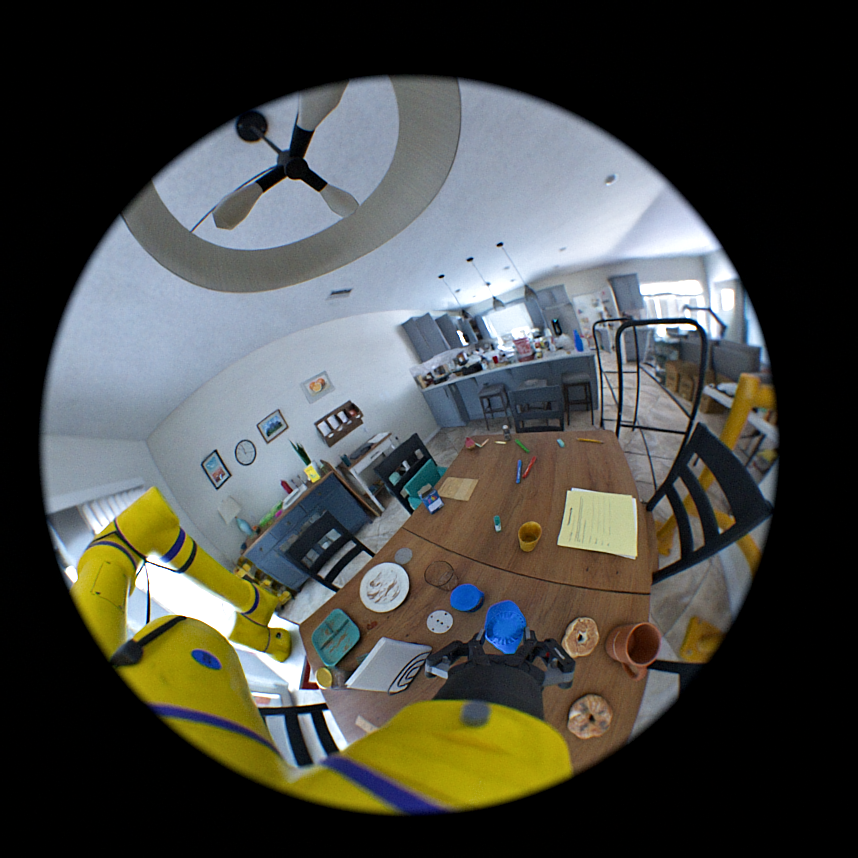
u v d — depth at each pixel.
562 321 2.090
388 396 2.637
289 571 1.142
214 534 0.817
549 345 1.471
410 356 2.969
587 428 1.232
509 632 0.079
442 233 0.711
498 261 1.326
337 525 0.782
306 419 1.818
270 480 1.484
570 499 0.359
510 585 0.278
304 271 0.201
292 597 1.046
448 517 0.625
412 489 0.988
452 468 0.896
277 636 0.219
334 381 2.049
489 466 0.755
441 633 0.235
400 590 0.400
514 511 0.482
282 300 0.865
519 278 2.003
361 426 2.332
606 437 0.389
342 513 1.672
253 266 0.107
